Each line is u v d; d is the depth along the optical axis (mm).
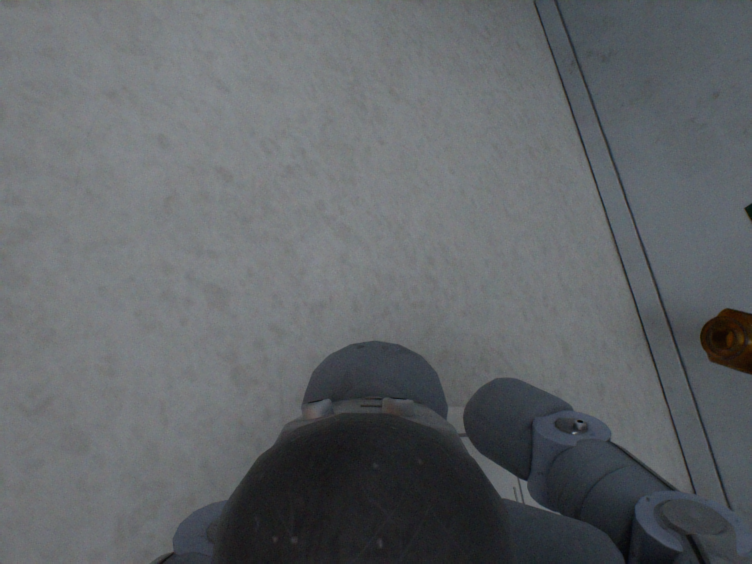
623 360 372
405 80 326
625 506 99
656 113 418
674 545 86
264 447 188
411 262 270
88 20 204
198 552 86
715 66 390
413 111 320
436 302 271
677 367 385
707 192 384
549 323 329
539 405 130
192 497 167
